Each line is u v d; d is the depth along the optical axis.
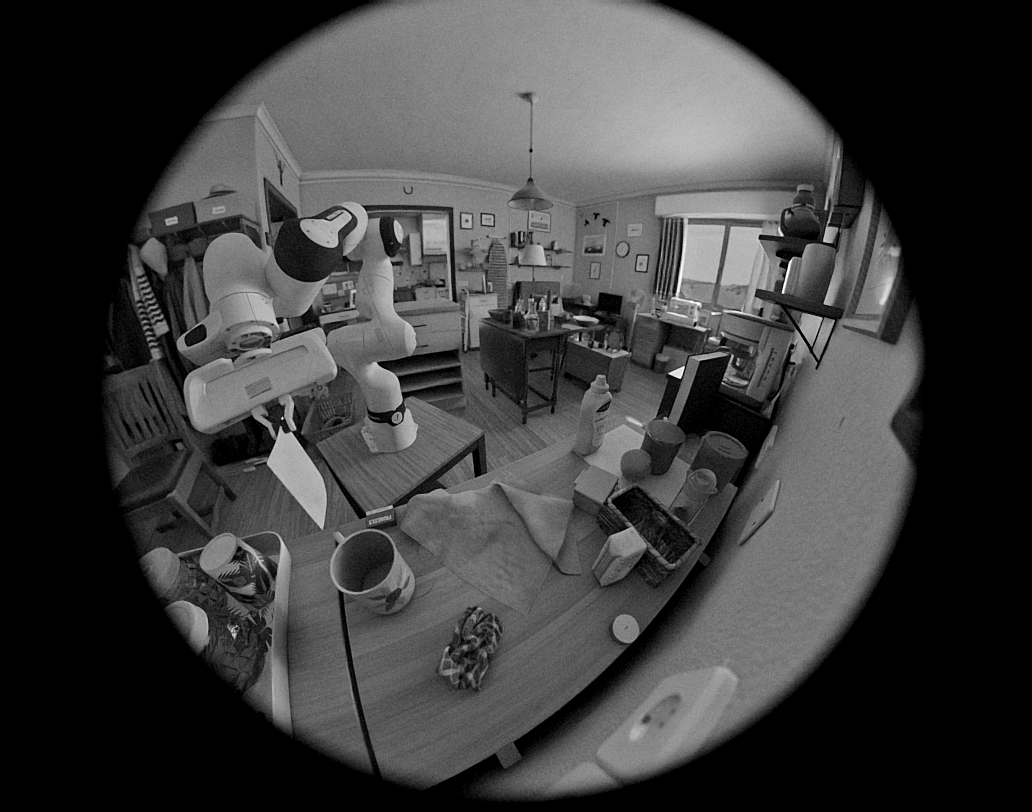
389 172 2.233
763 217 1.607
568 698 0.161
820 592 0.054
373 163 1.960
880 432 0.067
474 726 0.135
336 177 1.976
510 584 0.292
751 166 1.352
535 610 0.259
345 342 0.526
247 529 0.868
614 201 3.195
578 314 3.940
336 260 0.287
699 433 0.771
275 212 1.675
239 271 0.203
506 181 2.904
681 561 0.246
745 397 0.678
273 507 1.036
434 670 0.185
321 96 0.823
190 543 0.668
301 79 0.631
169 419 0.677
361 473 0.595
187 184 0.651
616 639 0.210
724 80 0.624
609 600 0.264
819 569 0.066
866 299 0.122
